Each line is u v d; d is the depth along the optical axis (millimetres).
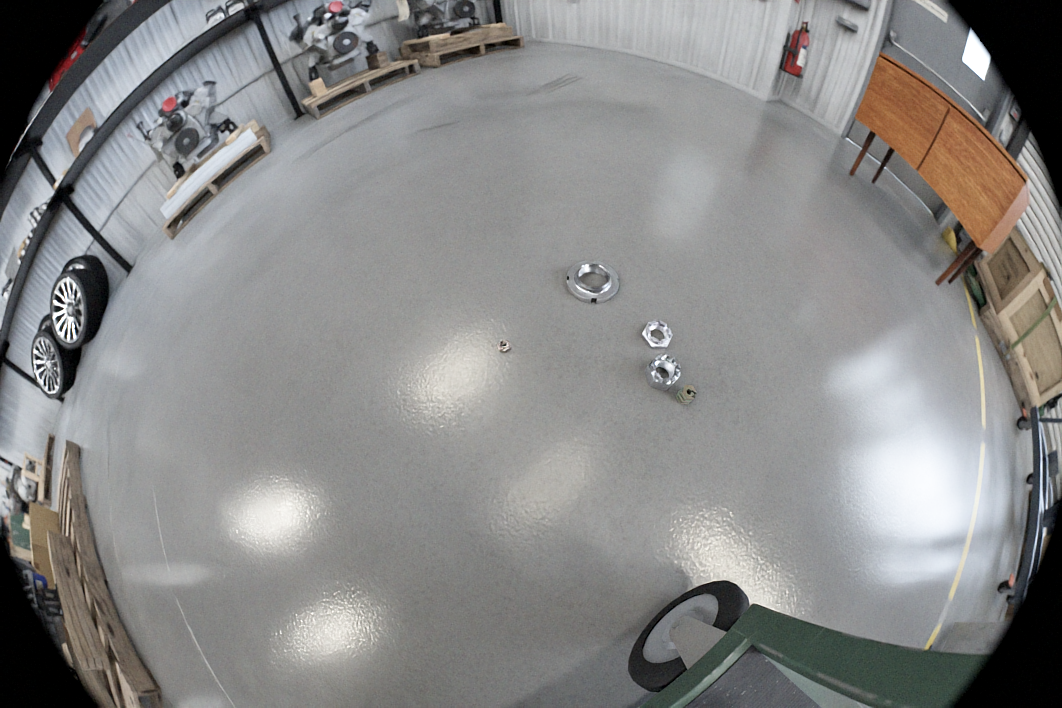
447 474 414
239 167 1444
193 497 393
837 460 347
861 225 622
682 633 212
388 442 441
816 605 243
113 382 613
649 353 474
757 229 598
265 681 219
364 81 1495
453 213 675
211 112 1025
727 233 591
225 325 610
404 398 472
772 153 813
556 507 384
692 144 805
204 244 904
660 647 225
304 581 336
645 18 1333
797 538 308
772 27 753
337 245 677
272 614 298
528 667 278
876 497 294
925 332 416
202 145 1043
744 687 101
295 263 672
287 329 567
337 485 412
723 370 448
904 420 339
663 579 322
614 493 385
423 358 502
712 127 894
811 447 368
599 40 1784
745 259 553
